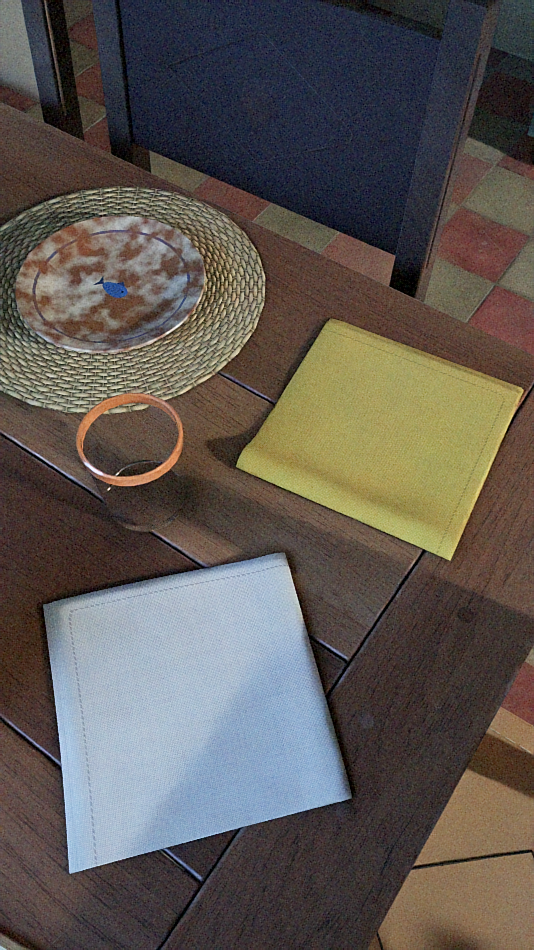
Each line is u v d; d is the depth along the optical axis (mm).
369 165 860
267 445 698
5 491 682
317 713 573
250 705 581
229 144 950
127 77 967
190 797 548
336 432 708
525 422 718
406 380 739
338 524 664
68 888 520
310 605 625
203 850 532
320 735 565
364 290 807
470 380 737
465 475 682
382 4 2502
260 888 520
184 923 509
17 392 734
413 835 536
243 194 2040
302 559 647
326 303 798
